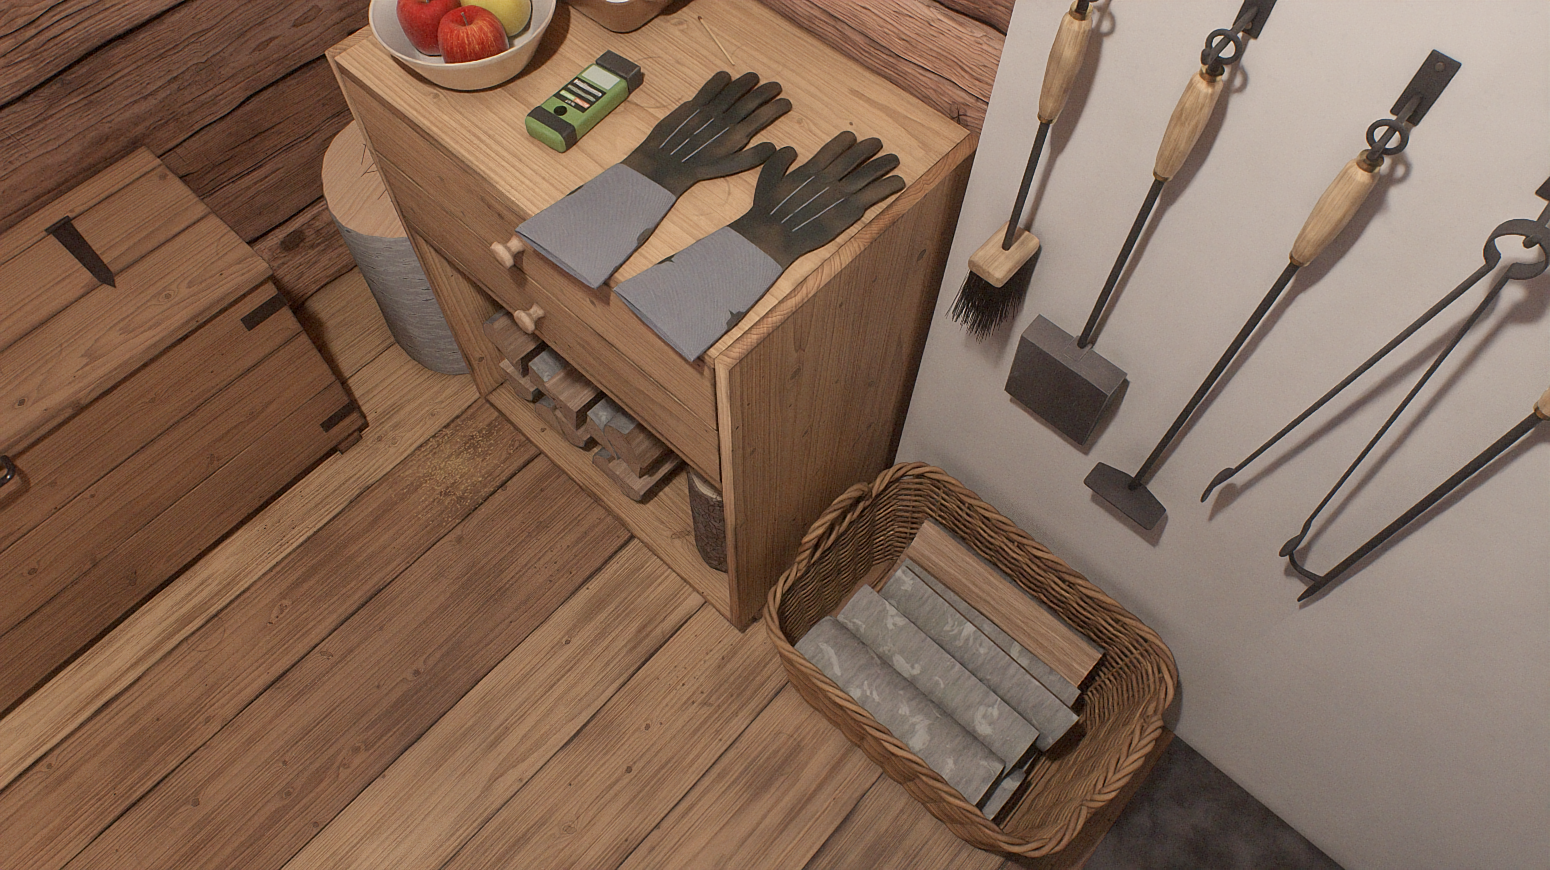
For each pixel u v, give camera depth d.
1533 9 0.624
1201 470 1.161
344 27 1.715
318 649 1.694
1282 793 1.527
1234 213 0.894
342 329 2.017
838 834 1.564
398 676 1.674
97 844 1.532
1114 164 0.954
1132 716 1.442
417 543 1.793
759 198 1.057
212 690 1.655
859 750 1.628
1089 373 1.111
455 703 1.656
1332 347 0.915
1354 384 0.925
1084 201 1.013
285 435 1.709
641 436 1.540
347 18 1.710
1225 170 0.871
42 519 1.418
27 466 1.346
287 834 1.547
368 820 1.561
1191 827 1.573
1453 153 0.722
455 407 1.932
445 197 1.223
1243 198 0.877
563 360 1.711
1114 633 1.483
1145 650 1.533
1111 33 0.860
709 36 1.199
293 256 1.941
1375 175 0.726
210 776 1.587
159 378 1.431
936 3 1.060
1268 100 0.799
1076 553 1.486
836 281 1.039
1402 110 0.703
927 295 1.317
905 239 1.121
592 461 1.779
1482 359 0.814
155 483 1.546
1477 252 0.758
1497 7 0.638
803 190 1.060
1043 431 1.336
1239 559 1.221
